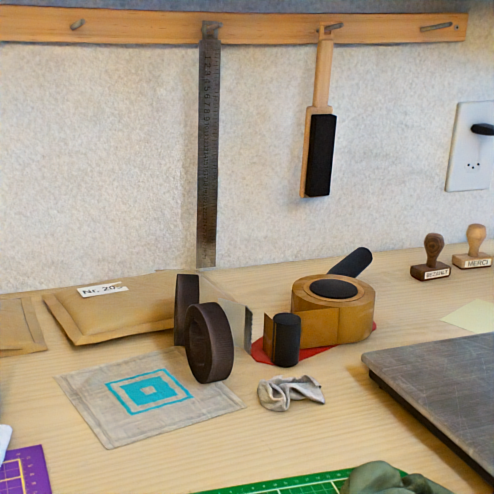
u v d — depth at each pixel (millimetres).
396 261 1213
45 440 729
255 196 1152
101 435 736
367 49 1142
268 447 729
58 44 978
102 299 965
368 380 855
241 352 905
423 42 1174
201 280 1038
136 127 1049
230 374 855
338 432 757
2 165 1000
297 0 1077
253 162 1132
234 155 1117
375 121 1188
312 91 1131
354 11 1115
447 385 785
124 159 1057
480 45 1214
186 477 683
